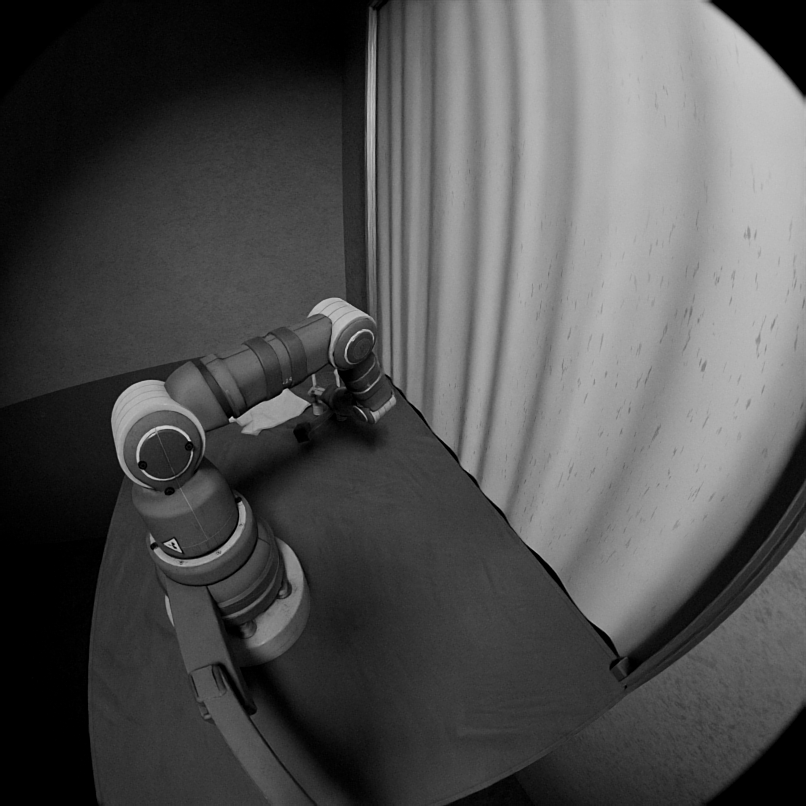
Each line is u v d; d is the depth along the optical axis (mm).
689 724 198
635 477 273
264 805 158
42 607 861
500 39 264
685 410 217
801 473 127
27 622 756
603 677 272
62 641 774
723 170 135
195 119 781
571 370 330
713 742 153
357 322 314
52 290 813
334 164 1040
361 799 179
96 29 376
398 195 626
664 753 214
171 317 1070
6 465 932
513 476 465
